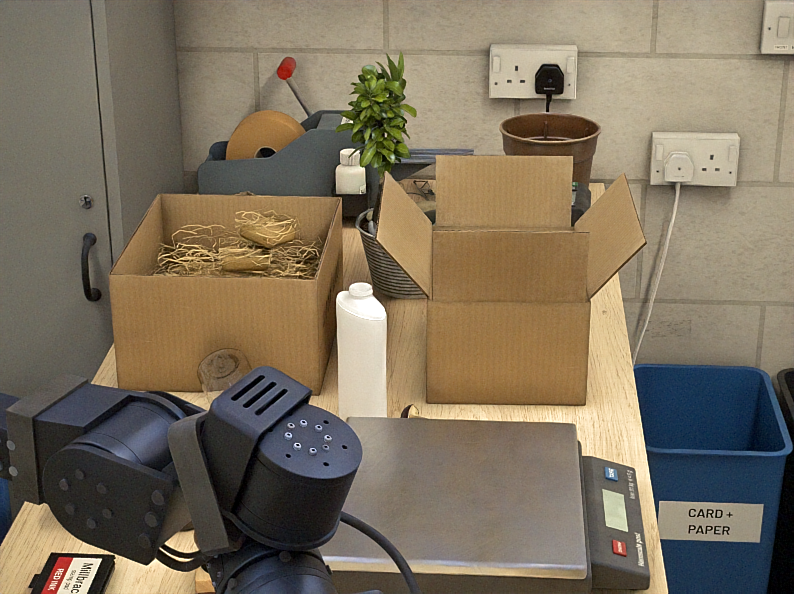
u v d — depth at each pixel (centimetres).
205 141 274.5
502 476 166.7
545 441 173.7
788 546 272.7
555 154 242.6
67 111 226.3
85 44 222.1
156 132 254.0
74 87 224.8
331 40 265.7
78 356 242.1
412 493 163.5
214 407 75.1
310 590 75.8
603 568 155.2
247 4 264.2
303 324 193.3
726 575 263.3
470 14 262.2
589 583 152.7
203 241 221.9
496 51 261.0
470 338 191.3
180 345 195.7
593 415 192.2
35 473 83.5
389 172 221.5
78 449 79.3
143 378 197.9
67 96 225.4
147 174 248.3
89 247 231.9
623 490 169.6
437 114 269.6
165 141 260.9
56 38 222.0
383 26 264.1
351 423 177.8
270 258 214.1
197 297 192.8
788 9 255.6
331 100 269.9
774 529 260.3
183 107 272.3
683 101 265.6
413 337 213.3
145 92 245.5
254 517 76.1
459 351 192.0
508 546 154.1
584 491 167.4
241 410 75.3
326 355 203.4
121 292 193.3
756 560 261.6
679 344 283.6
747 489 256.0
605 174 271.8
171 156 265.9
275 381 78.1
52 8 220.3
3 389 245.4
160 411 83.3
